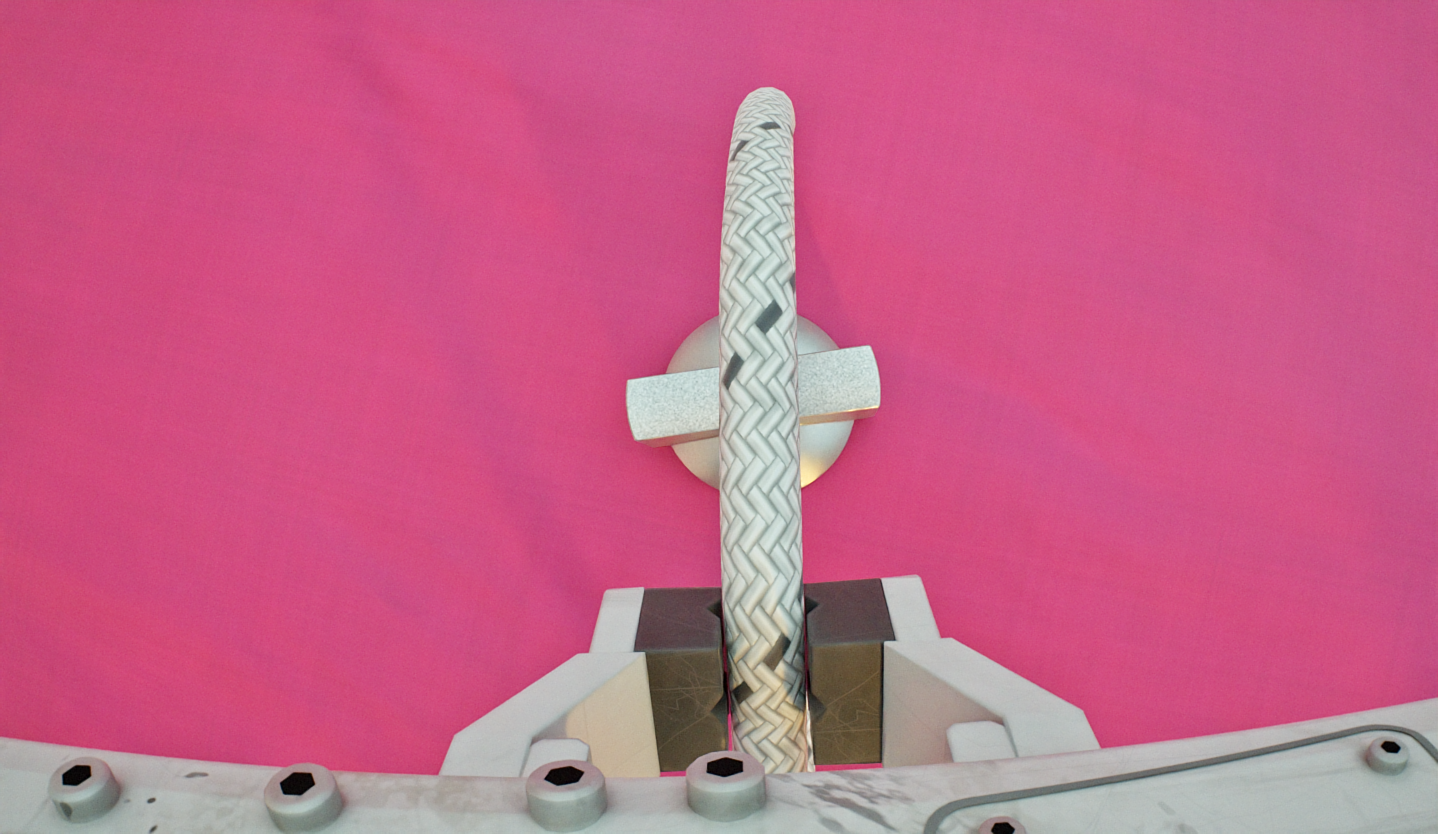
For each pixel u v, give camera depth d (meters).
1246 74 0.217
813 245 0.220
